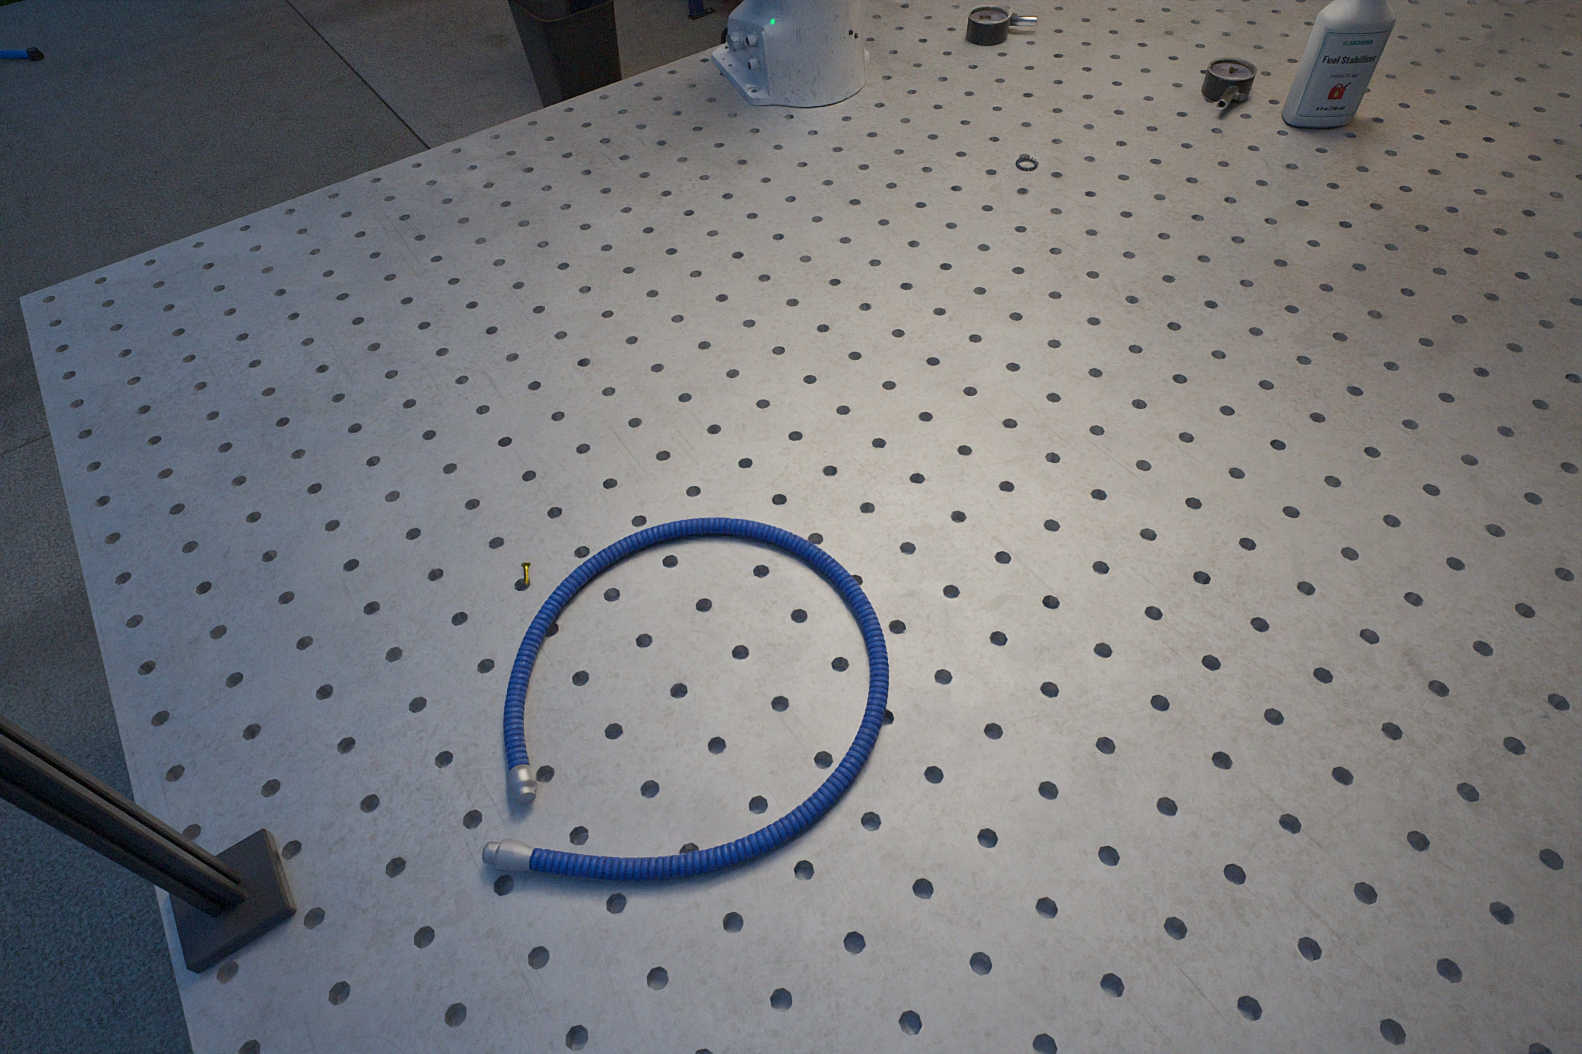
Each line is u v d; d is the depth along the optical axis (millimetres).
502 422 825
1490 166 994
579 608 693
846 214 1003
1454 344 822
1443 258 900
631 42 3225
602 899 557
